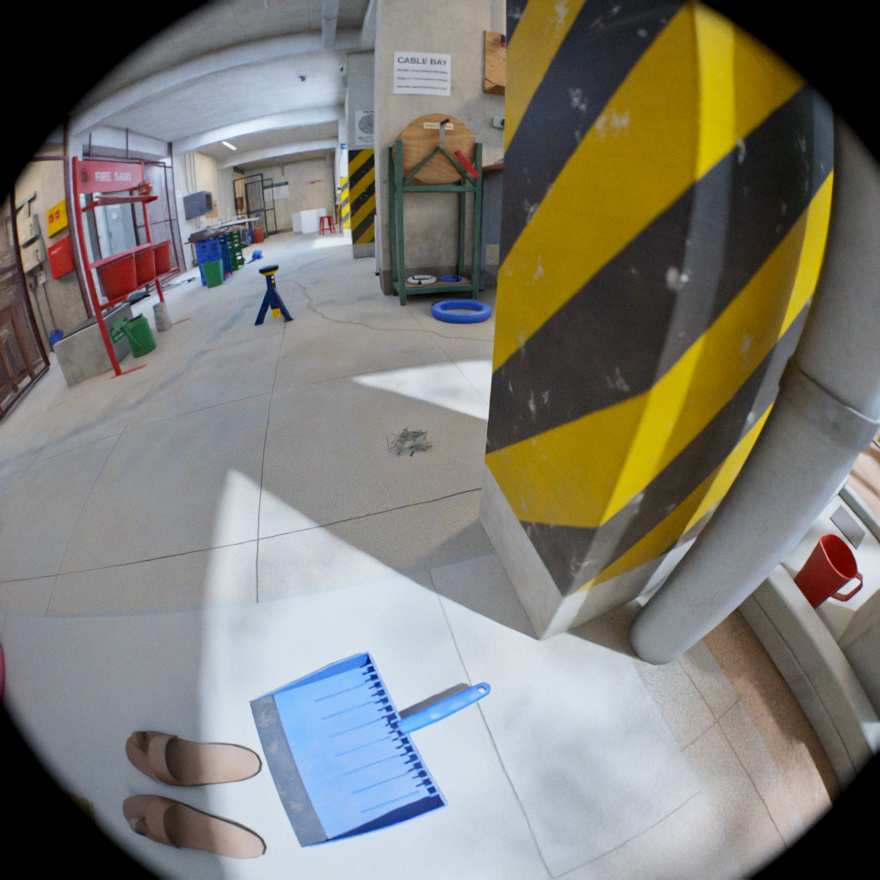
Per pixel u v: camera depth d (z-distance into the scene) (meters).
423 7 0.863
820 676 0.299
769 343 0.249
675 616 0.395
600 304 0.260
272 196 9.165
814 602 0.415
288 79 2.546
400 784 0.337
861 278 0.118
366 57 1.940
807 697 0.313
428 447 0.883
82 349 1.285
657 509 0.353
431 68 1.182
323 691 0.435
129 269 1.164
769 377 0.283
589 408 0.308
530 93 0.232
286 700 0.415
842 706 0.232
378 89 1.213
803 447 0.211
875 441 0.980
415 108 1.341
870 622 0.264
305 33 1.481
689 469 0.326
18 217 1.090
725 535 0.313
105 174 0.855
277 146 6.160
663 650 0.431
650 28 0.087
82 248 0.880
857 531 0.544
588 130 0.195
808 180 0.139
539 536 0.457
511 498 0.529
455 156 1.416
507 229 0.367
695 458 0.317
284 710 0.402
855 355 0.146
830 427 0.181
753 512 0.272
